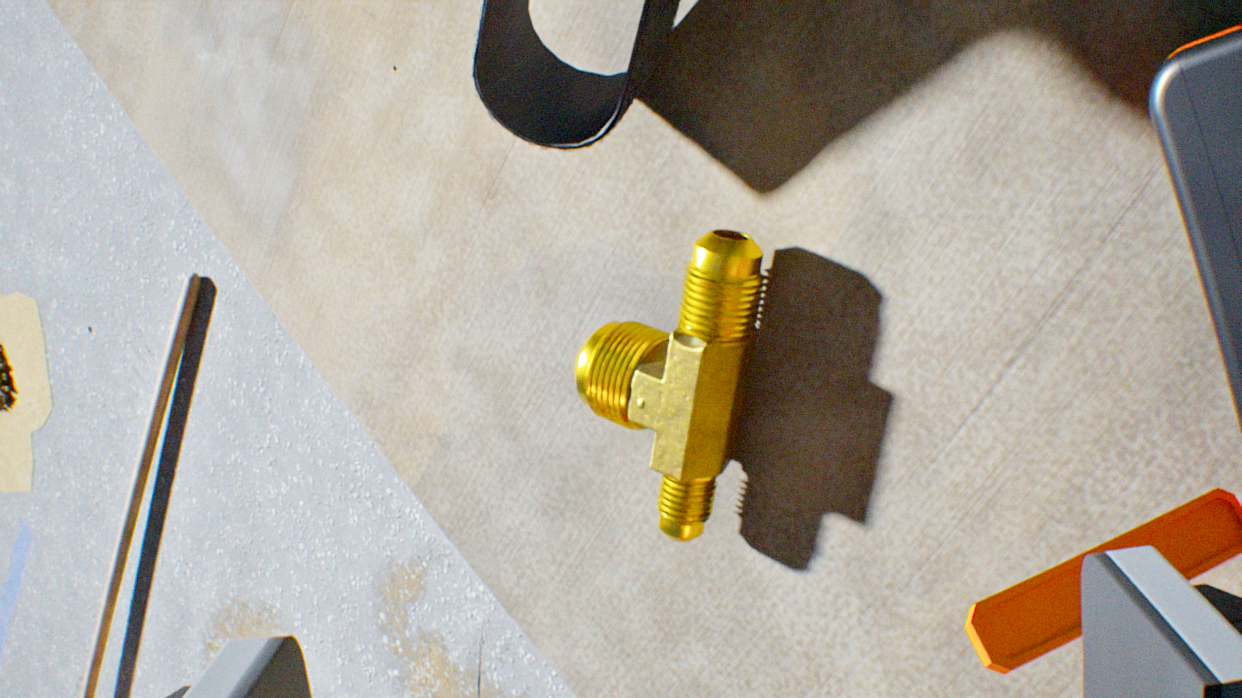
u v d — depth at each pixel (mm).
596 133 288
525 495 347
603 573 334
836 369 282
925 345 267
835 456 285
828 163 275
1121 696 130
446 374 359
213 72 407
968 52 251
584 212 319
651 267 309
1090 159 239
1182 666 110
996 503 262
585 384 297
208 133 413
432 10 341
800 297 284
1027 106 245
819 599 293
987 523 264
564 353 330
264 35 387
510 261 337
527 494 346
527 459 344
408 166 356
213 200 416
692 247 300
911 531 276
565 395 332
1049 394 252
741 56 284
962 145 255
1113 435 244
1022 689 264
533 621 353
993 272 255
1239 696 105
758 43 281
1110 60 233
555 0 314
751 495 301
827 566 291
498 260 340
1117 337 241
